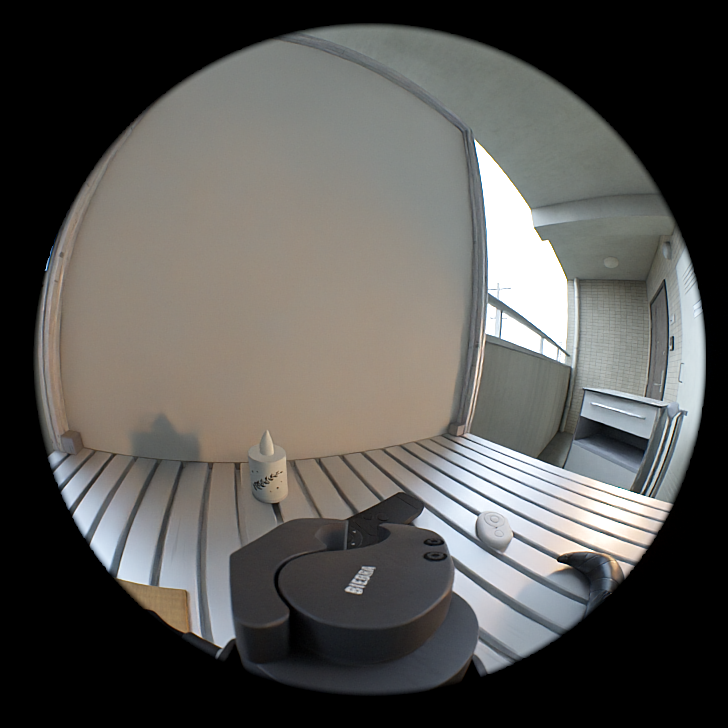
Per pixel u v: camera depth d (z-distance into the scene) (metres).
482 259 0.457
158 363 0.192
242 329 0.250
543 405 1.424
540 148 0.685
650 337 1.193
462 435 0.483
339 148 0.268
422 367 0.420
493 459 0.359
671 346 0.632
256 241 0.240
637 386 1.444
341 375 0.333
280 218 0.250
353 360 0.341
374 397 0.370
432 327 0.422
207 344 0.227
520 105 0.439
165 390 0.199
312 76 0.188
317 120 0.233
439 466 0.333
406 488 0.271
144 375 0.181
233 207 0.212
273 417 0.284
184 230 0.183
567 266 2.070
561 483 0.237
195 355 0.220
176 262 0.187
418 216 0.375
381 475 0.298
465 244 0.460
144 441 0.180
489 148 0.887
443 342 0.445
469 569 0.124
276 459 0.204
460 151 0.438
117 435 0.153
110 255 0.125
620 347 1.719
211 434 0.237
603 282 1.889
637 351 1.468
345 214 0.299
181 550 0.090
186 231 0.185
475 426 0.746
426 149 0.368
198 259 0.203
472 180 0.453
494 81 0.352
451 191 0.422
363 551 0.056
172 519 0.117
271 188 0.233
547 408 1.562
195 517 0.135
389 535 0.080
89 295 0.114
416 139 0.349
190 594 0.056
